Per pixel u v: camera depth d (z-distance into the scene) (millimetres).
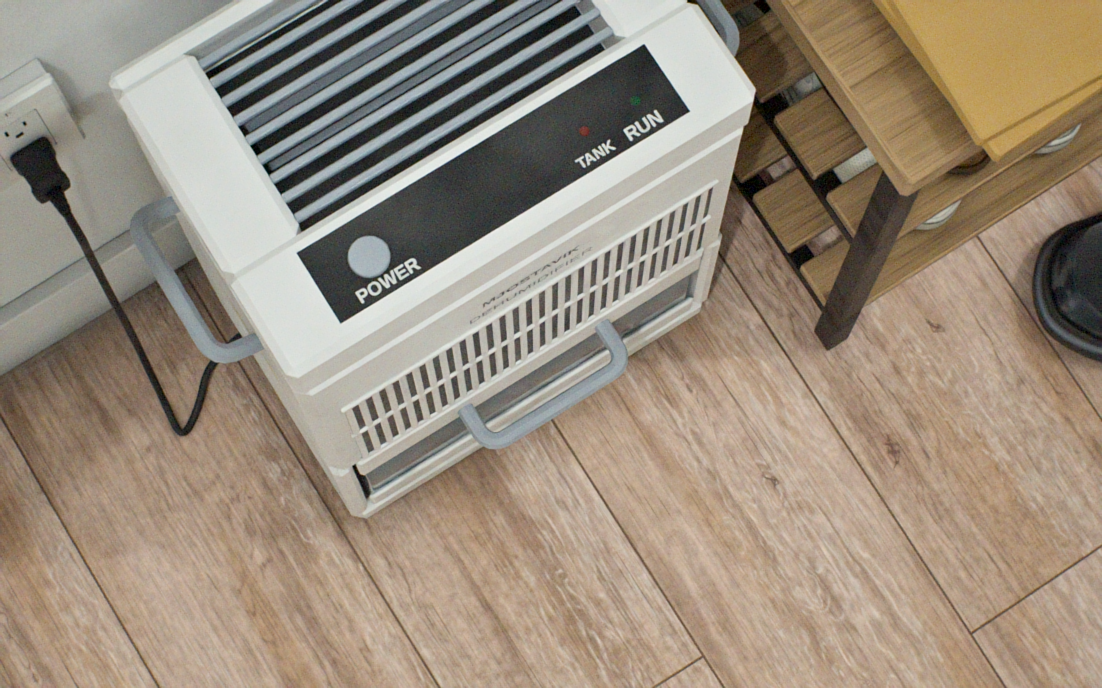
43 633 1810
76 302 1811
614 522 1826
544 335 1606
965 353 1854
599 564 1819
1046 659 1797
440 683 1799
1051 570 1813
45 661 1805
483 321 1478
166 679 1801
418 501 1832
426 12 1397
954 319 1861
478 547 1823
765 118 1652
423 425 1642
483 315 1463
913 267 1788
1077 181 1887
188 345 1863
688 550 1821
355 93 1404
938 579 1813
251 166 1372
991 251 1874
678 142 1376
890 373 1851
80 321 1854
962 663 1797
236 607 1814
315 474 1838
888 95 1415
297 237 1365
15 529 1830
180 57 1391
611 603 1812
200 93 1383
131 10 1457
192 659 1805
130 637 1809
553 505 1830
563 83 1382
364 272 1352
